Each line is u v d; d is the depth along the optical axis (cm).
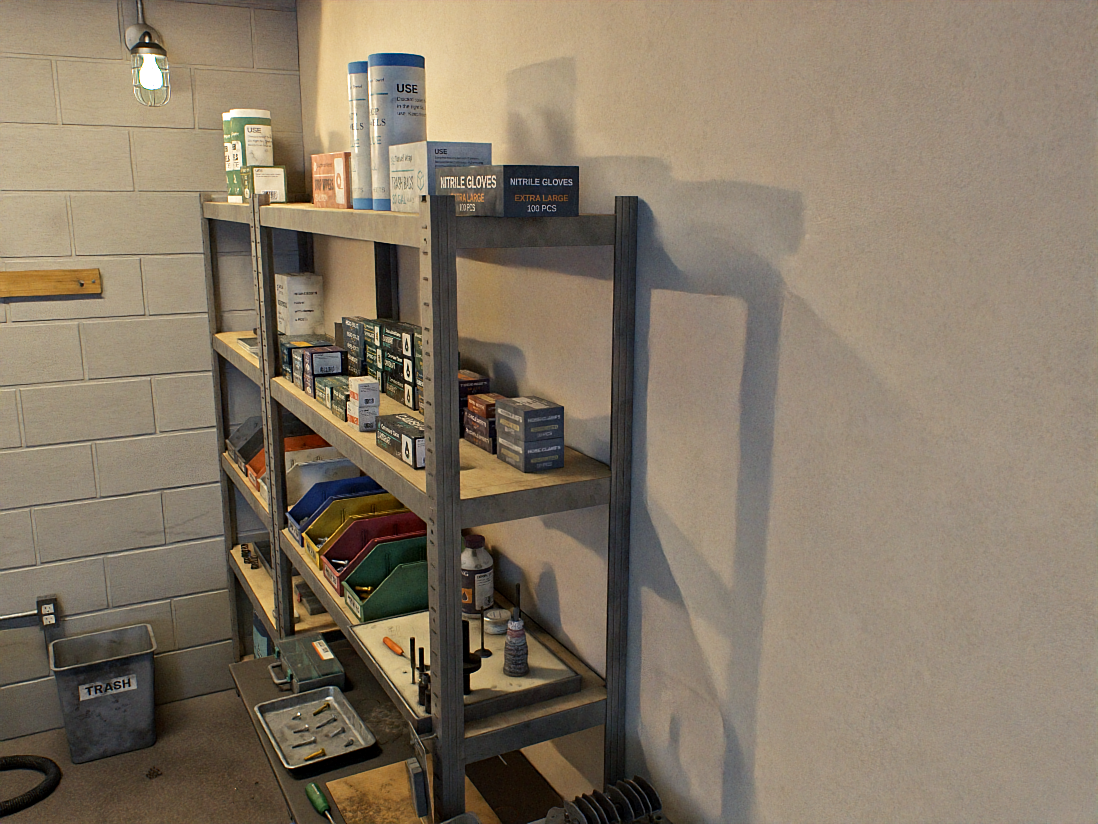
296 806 199.5
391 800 200.6
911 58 105.8
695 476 149.3
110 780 304.4
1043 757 100.0
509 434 168.7
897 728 117.5
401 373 216.8
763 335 132.0
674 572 157.2
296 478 278.2
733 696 146.4
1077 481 93.6
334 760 213.7
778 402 130.7
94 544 327.0
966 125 100.5
